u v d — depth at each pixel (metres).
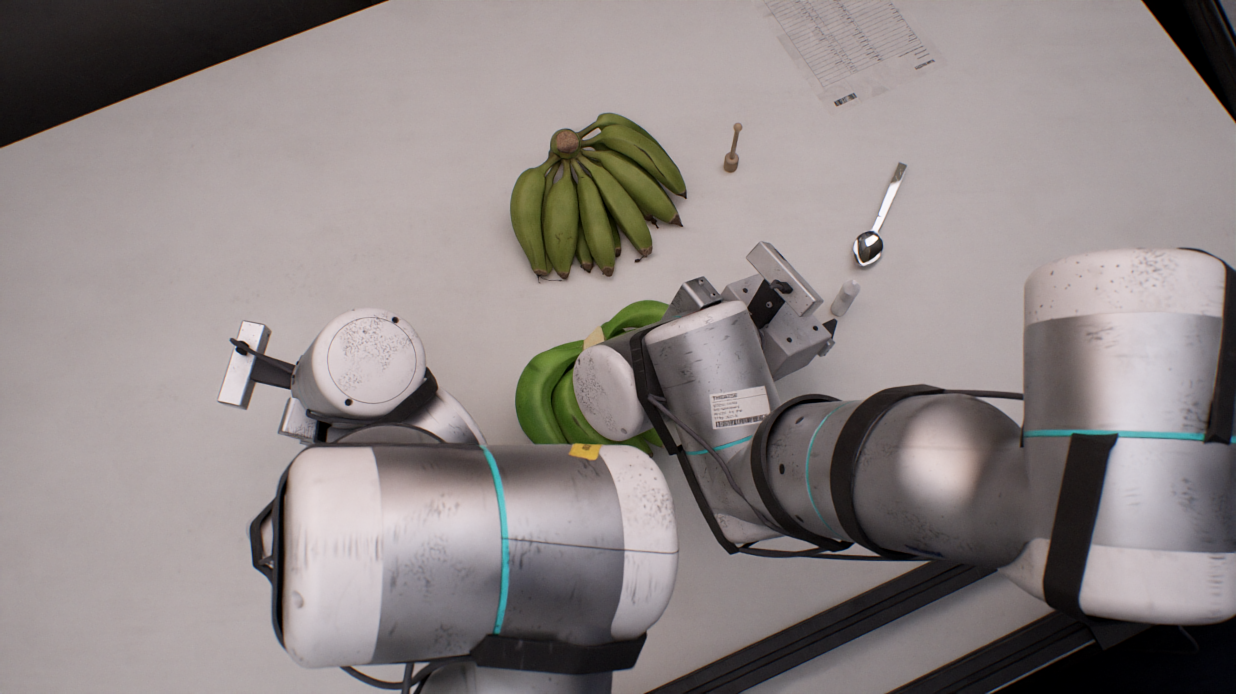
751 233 1.176
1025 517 0.425
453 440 0.755
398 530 0.349
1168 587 0.370
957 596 1.014
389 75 1.280
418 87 1.271
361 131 1.250
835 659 0.996
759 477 0.641
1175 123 1.213
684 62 1.270
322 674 1.008
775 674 0.955
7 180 1.245
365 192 1.216
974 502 0.459
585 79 1.266
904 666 0.990
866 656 0.996
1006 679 0.945
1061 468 0.406
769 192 1.196
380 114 1.258
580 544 0.381
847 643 1.001
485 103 1.258
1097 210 1.172
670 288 1.154
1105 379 0.394
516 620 0.373
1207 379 0.382
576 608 0.384
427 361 1.131
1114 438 0.386
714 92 1.252
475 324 1.146
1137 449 0.382
